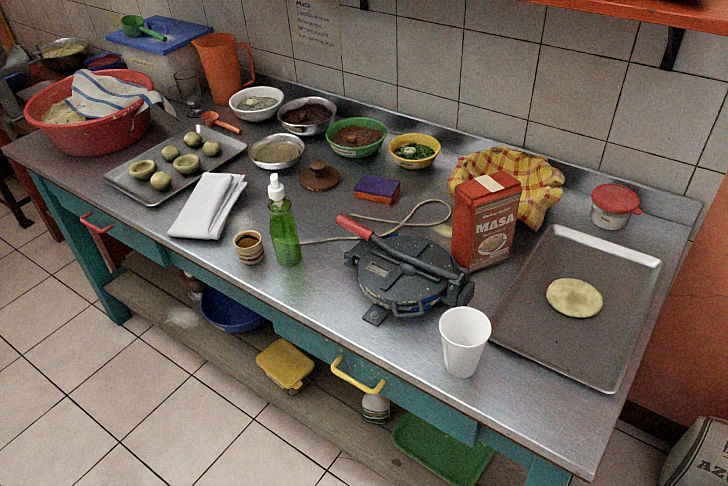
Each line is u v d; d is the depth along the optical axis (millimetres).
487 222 1084
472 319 964
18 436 1879
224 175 1378
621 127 1246
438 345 1036
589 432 888
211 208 1314
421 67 1476
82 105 1678
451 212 1326
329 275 1192
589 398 935
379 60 1546
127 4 2111
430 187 1417
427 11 1367
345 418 1618
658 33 1089
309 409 1646
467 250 1124
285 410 1648
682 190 1245
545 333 1044
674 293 1415
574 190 1378
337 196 1408
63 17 2464
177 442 1837
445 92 1477
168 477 1746
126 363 2096
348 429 1590
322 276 1191
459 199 1082
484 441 1049
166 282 2088
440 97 1496
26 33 2786
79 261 2019
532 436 888
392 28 1458
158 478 1745
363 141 1544
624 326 1046
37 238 2701
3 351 2168
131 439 1853
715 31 803
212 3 1820
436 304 1114
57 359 2126
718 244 1268
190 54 1791
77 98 1709
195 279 1898
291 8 1625
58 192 1652
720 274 1308
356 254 1161
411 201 1377
